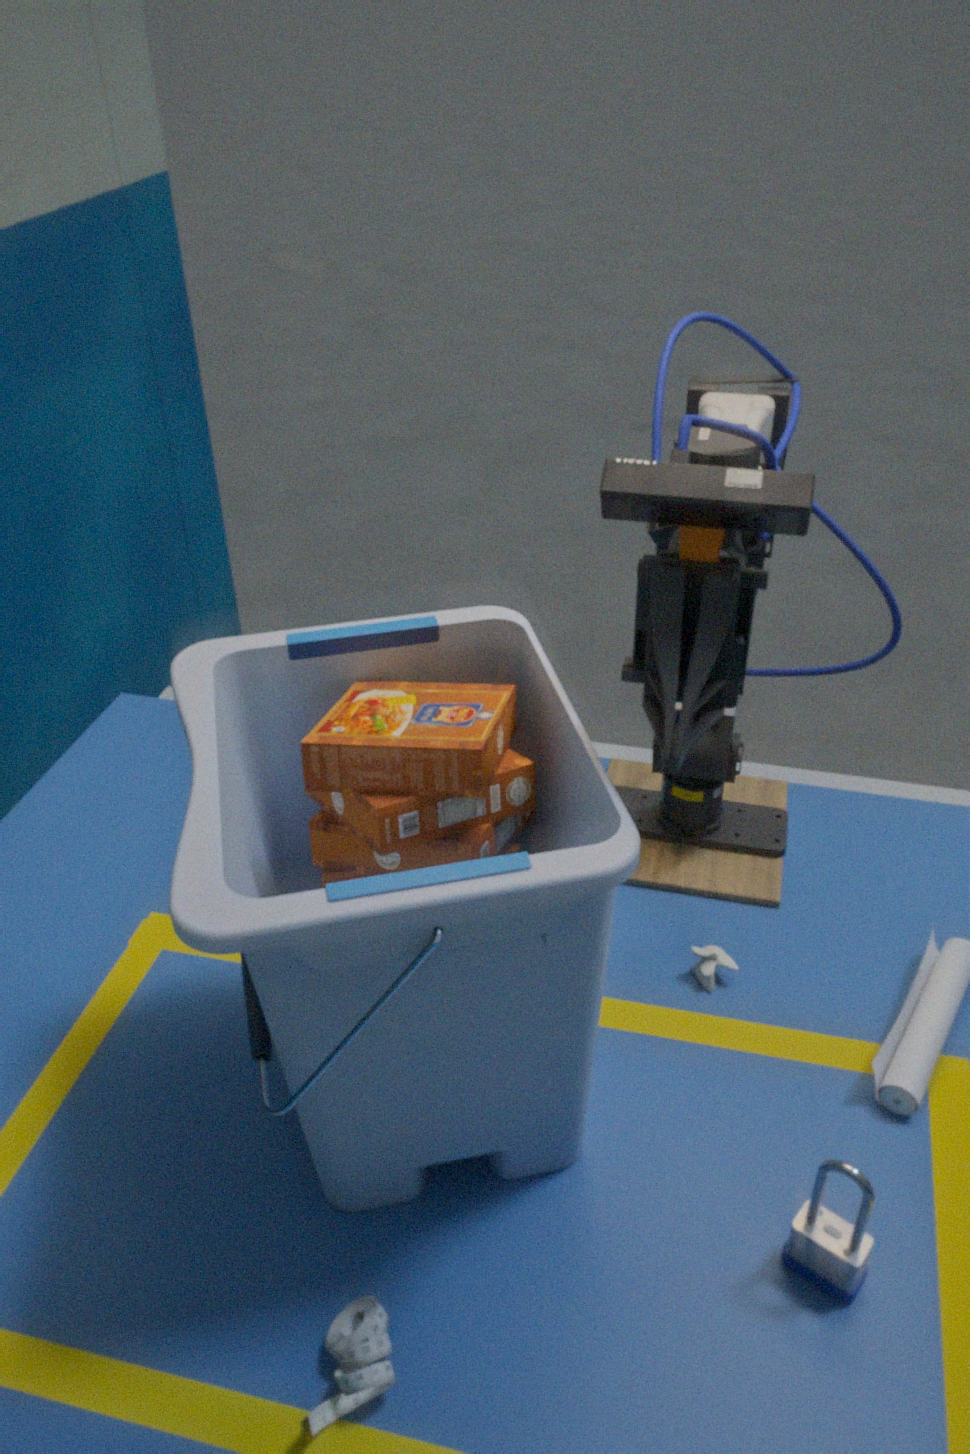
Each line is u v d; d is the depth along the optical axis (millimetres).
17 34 1997
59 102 2130
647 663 738
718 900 1117
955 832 1193
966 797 1245
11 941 1092
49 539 2276
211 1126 916
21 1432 730
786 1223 837
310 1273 813
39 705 2317
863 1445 713
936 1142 889
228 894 647
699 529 700
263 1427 729
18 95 2020
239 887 724
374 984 703
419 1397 742
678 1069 952
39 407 2191
